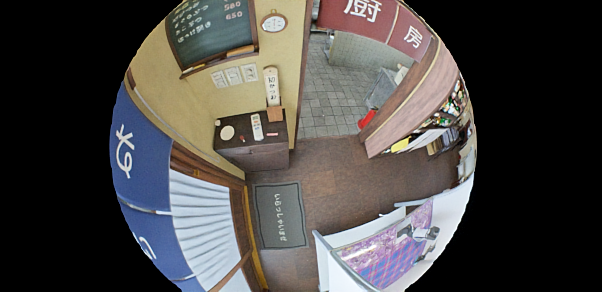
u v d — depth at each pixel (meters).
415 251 0.566
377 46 1.795
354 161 1.765
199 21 0.225
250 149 0.899
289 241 1.394
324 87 2.189
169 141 0.349
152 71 0.212
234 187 1.287
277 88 0.698
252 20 0.324
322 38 2.921
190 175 0.604
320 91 2.152
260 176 1.672
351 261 0.664
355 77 2.345
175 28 0.166
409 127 0.945
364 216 1.506
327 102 2.075
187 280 0.106
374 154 1.628
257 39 0.422
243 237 1.181
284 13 0.324
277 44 0.478
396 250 0.644
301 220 1.492
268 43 0.466
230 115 0.921
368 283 0.215
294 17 0.348
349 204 1.570
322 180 1.675
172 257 0.148
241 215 1.324
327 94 2.133
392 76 1.301
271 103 0.784
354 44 1.867
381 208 1.533
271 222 1.477
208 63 0.443
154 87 0.265
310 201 1.585
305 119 1.956
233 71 0.568
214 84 0.619
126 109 0.088
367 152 1.803
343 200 1.589
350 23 0.387
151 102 0.269
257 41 0.432
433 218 0.659
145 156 0.209
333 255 0.632
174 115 0.451
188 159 0.582
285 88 0.765
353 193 1.619
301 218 1.501
